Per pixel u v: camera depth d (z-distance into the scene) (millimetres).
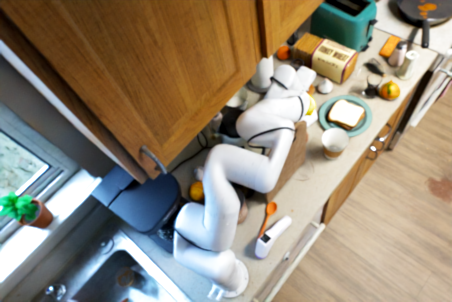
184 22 673
